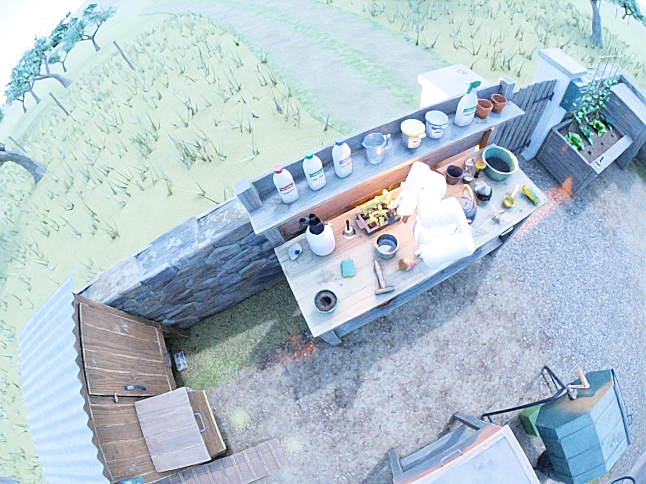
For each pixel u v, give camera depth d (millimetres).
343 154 1049
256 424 1859
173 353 2206
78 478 670
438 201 875
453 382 1772
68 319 991
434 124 1105
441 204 822
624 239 1871
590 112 2092
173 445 1130
